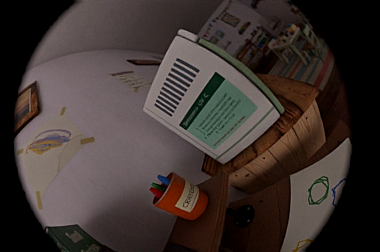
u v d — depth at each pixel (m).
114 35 0.815
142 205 0.216
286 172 0.278
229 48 2.849
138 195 0.230
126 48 1.219
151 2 0.670
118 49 1.084
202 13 1.786
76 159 0.183
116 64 0.674
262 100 0.219
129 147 0.312
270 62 1.844
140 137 0.360
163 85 0.287
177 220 0.202
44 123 0.135
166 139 0.418
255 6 1.057
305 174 0.114
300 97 0.158
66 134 0.193
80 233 0.055
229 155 0.347
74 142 0.202
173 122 0.346
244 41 2.315
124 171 0.253
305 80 0.617
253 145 0.297
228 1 1.471
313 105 0.131
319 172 0.074
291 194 0.125
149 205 0.225
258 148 0.267
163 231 0.187
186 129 0.345
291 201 0.112
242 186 0.391
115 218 0.156
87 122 0.269
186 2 1.049
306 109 0.144
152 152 0.346
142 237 0.152
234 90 0.234
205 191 0.195
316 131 0.151
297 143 0.207
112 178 0.221
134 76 0.655
